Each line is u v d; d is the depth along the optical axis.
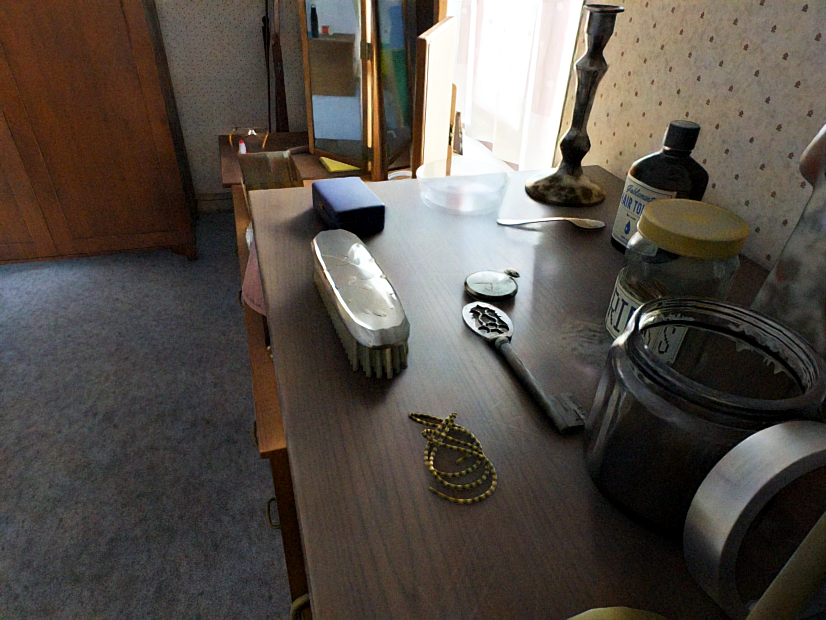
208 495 1.723
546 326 0.450
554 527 0.297
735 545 0.227
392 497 0.308
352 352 0.395
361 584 0.267
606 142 0.790
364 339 0.369
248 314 1.277
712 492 0.236
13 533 1.598
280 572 1.531
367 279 0.417
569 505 0.309
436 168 0.972
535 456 0.337
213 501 1.706
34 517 1.641
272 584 1.503
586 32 0.587
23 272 2.719
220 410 2.021
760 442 0.236
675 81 0.655
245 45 2.944
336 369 0.394
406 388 0.381
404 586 0.267
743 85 0.571
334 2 1.492
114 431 1.919
